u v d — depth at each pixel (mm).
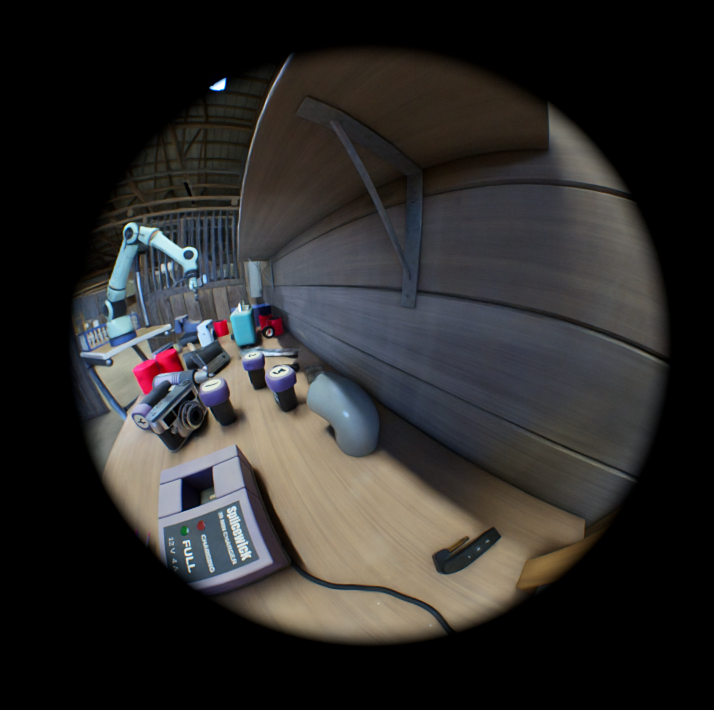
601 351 72
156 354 305
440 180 145
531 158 65
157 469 105
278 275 758
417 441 247
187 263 411
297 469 190
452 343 199
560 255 87
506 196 103
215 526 63
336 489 170
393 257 233
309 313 529
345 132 91
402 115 69
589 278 71
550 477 110
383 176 176
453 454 218
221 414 224
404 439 252
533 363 130
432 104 51
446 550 87
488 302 170
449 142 93
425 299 214
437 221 169
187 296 1205
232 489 103
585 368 87
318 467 198
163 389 224
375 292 281
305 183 185
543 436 125
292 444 229
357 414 205
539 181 73
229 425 238
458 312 184
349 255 308
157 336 589
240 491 104
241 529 71
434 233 177
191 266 427
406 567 83
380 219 229
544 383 122
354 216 270
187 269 417
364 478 188
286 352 523
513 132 50
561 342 104
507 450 159
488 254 140
